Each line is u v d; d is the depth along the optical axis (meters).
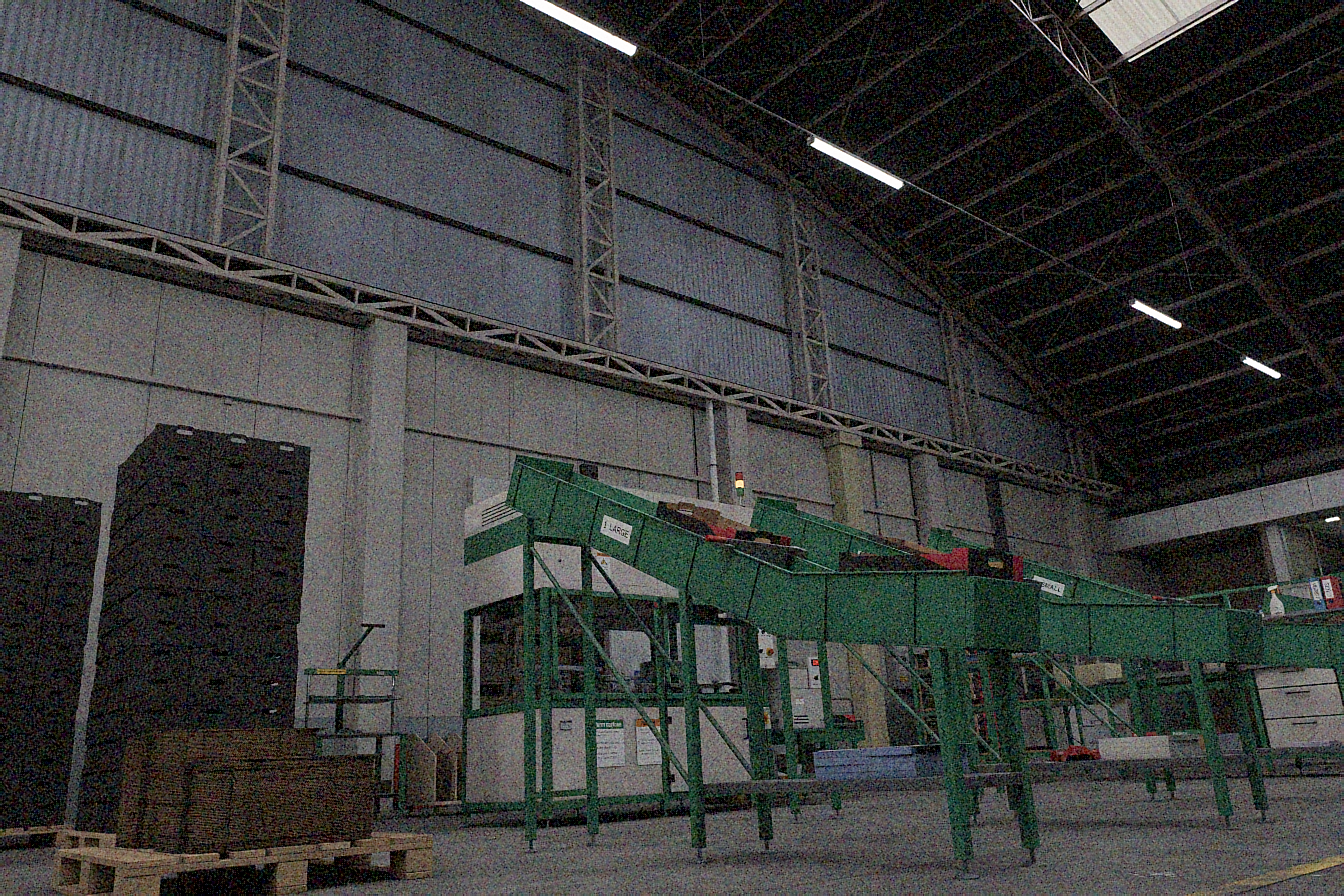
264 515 6.059
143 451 5.992
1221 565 24.549
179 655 5.558
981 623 2.876
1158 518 23.736
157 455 5.753
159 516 5.678
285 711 5.835
